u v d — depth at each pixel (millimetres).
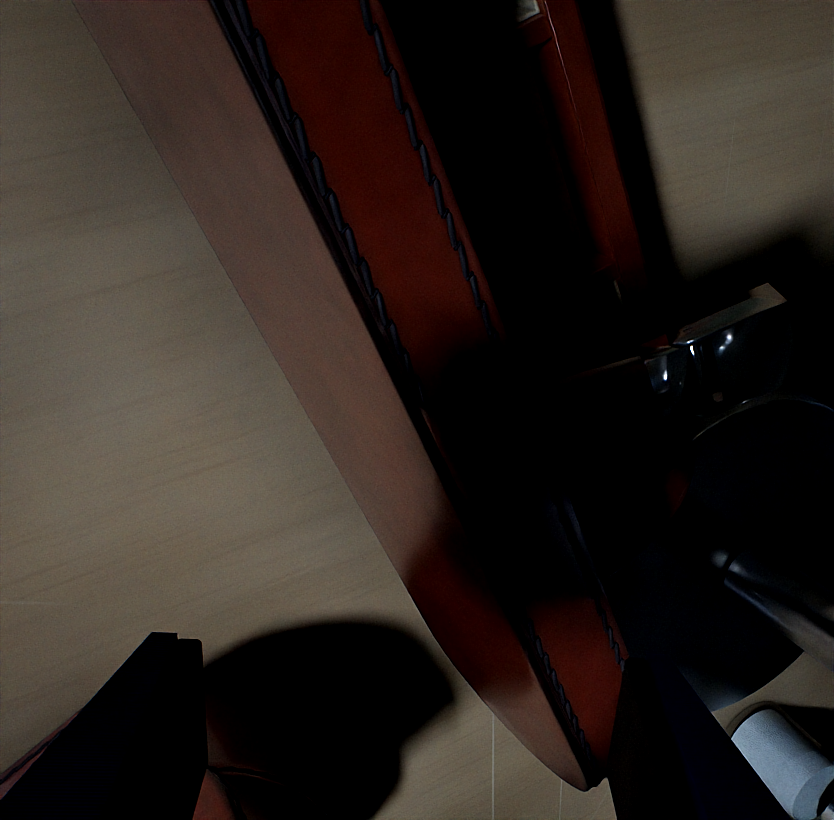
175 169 208
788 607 413
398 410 188
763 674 492
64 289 266
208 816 246
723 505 419
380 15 151
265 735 339
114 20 177
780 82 359
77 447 286
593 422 190
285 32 145
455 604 255
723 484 413
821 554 473
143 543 310
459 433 185
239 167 172
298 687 367
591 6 308
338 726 386
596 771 263
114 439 291
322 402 233
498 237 274
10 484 281
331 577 353
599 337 325
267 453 318
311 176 156
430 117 248
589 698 249
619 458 348
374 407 199
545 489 211
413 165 164
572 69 255
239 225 195
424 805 432
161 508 308
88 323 273
